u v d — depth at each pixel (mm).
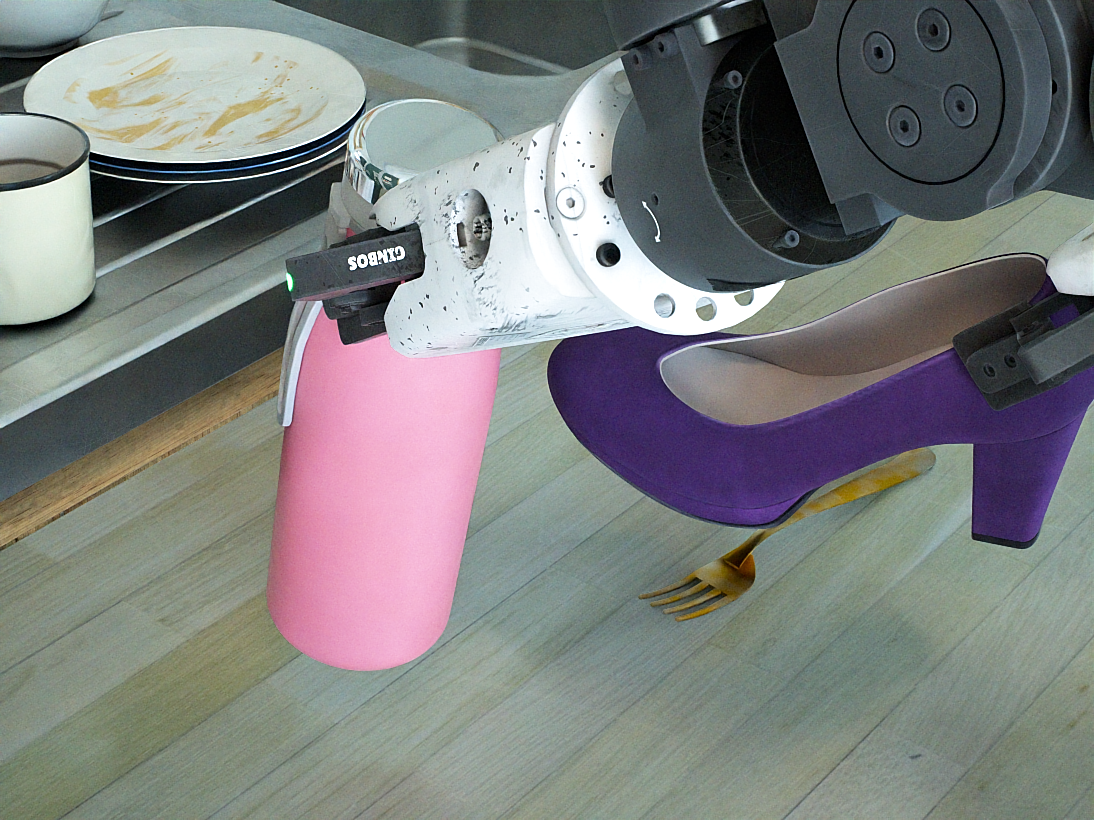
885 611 900
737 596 900
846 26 420
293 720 826
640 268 531
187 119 1224
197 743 813
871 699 849
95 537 927
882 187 427
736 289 514
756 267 490
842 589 912
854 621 893
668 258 508
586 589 906
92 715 825
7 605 883
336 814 781
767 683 855
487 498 963
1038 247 1198
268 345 1102
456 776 801
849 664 868
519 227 526
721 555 931
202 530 934
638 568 920
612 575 915
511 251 529
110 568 907
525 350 1079
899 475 984
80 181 1035
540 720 831
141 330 1037
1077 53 394
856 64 422
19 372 1002
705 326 538
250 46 1300
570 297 528
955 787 805
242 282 1083
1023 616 900
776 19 451
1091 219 1232
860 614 897
